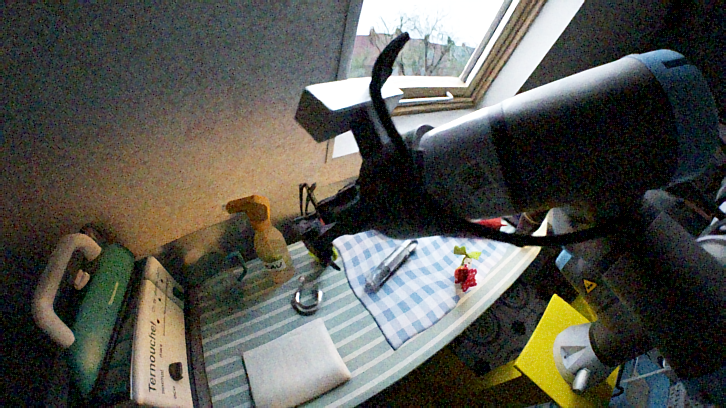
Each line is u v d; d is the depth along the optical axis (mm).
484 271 471
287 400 272
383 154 131
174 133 274
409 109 704
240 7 183
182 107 249
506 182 87
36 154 127
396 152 122
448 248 531
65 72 104
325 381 296
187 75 217
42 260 223
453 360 1035
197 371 314
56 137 140
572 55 591
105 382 151
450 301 420
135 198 314
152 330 251
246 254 648
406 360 336
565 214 104
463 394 606
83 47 103
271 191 552
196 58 206
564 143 64
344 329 384
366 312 410
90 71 127
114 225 321
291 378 299
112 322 204
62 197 197
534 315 1187
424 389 931
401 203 121
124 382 161
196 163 348
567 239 91
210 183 410
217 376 297
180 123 268
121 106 186
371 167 135
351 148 585
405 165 114
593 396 212
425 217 117
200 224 500
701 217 712
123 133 215
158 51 169
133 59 155
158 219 395
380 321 394
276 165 479
